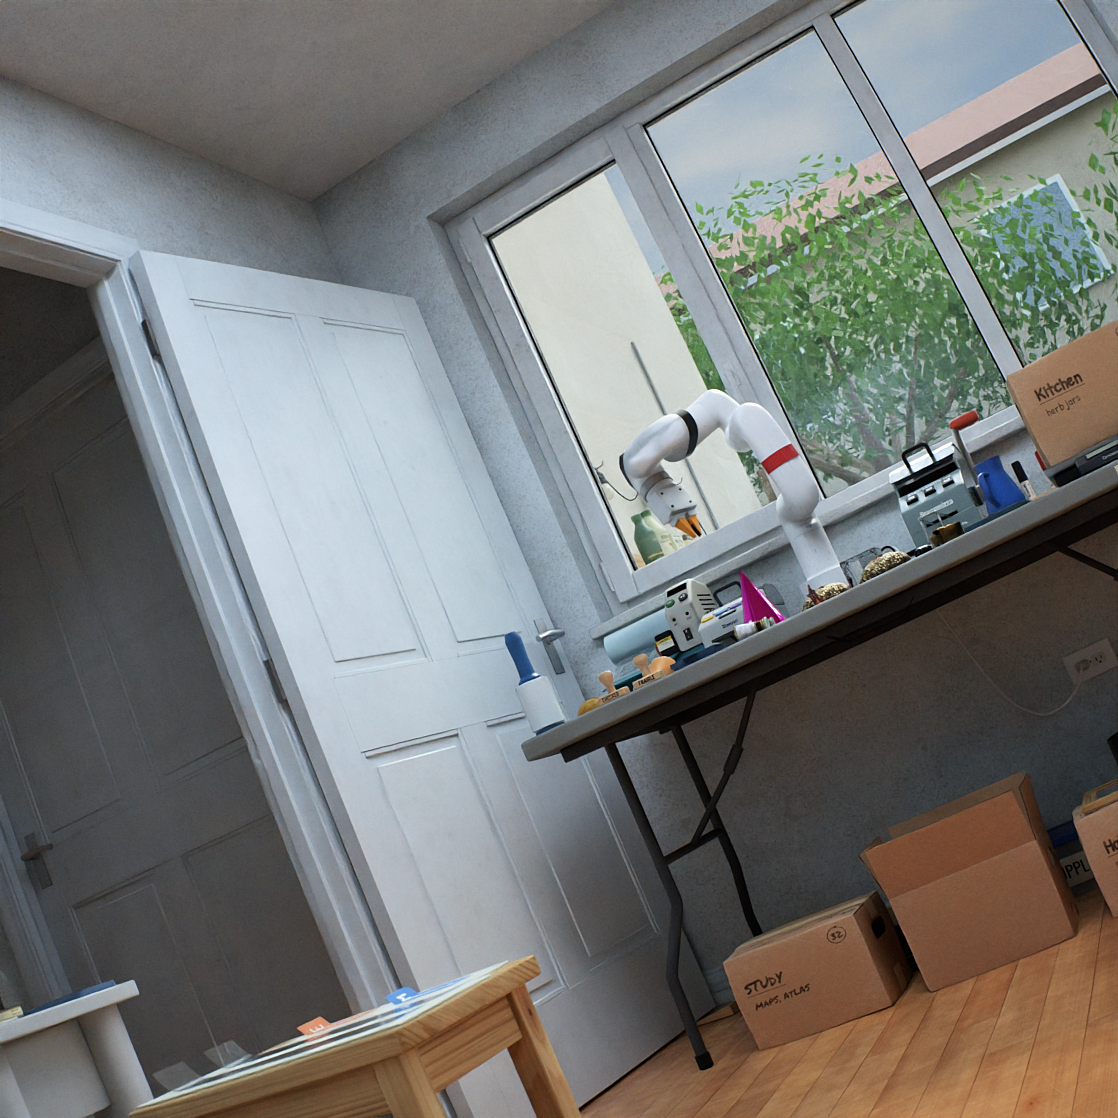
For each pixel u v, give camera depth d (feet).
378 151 12.453
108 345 9.479
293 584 9.161
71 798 11.255
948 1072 6.214
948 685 10.375
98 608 11.157
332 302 11.069
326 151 12.075
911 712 10.489
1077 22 10.260
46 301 11.186
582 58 11.698
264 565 9.011
